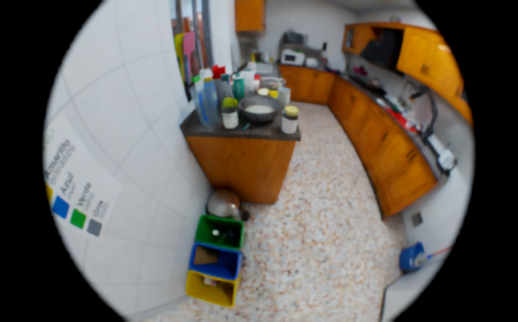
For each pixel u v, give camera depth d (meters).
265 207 1.185
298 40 2.012
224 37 0.966
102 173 0.161
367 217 0.991
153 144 0.385
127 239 0.197
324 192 1.275
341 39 1.791
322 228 1.000
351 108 1.761
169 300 0.222
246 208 1.176
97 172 0.144
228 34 0.942
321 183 1.358
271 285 0.657
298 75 2.319
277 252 0.875
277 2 1.411
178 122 0.537
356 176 1.394
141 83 0.271
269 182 0.868
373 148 1.273
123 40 0.126
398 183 0.785
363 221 0.970
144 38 0.198
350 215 1.049
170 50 0.350
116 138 0.214
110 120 0.184
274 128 0.587
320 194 1.262
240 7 0.827
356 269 0.624
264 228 1.037
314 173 1.459
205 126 0.603
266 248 0.905
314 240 0.926
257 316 0.426
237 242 0.912
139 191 0.305
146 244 0.274
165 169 0.462
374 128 1.242
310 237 0.951
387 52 0.759
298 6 1.421
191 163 0.690
